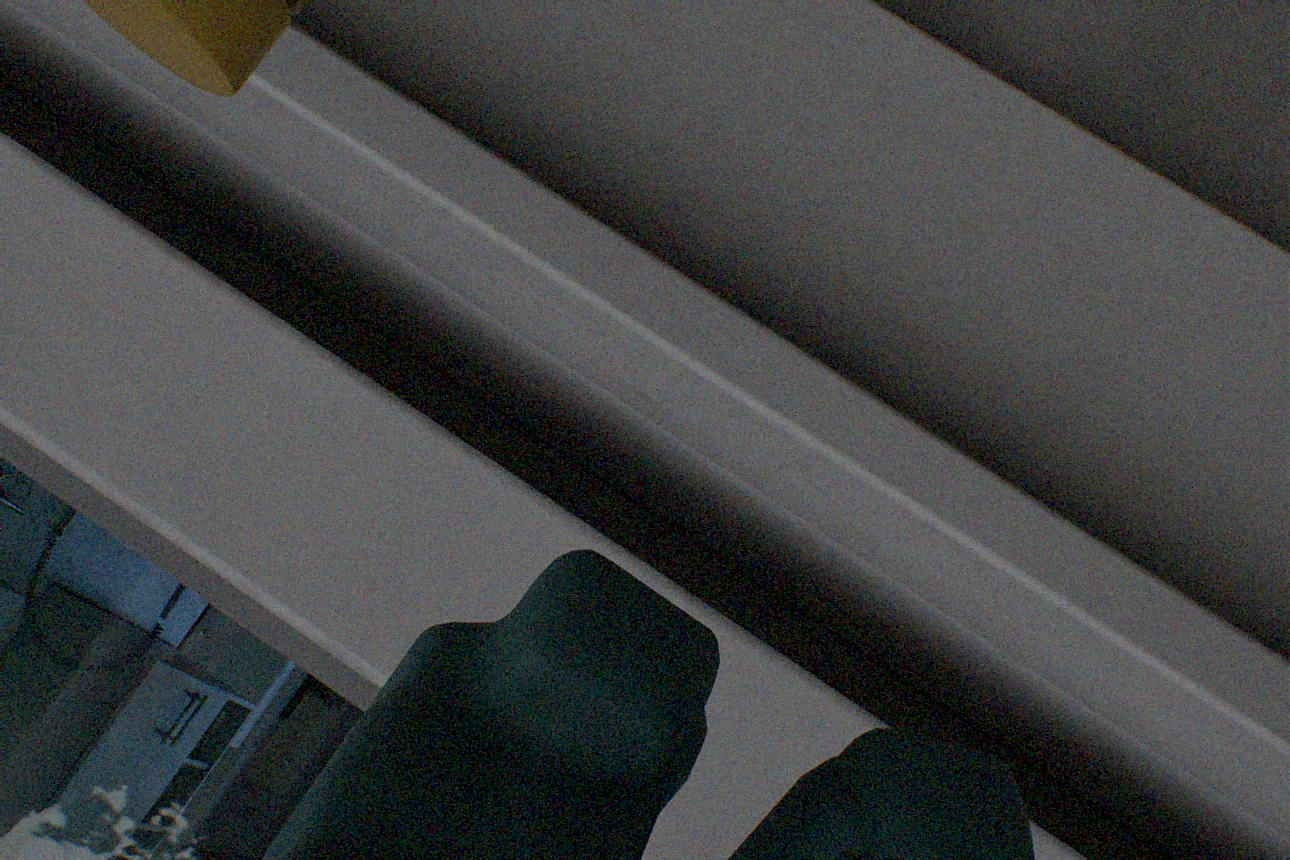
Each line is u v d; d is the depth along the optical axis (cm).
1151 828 46.7
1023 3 40.4
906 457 33.4
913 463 33.4
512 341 42.5
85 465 40.1
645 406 39.0
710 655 14.9
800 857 15.4
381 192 36.7
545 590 14.6
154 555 43.3
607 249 34.5
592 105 37.9
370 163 35.2
